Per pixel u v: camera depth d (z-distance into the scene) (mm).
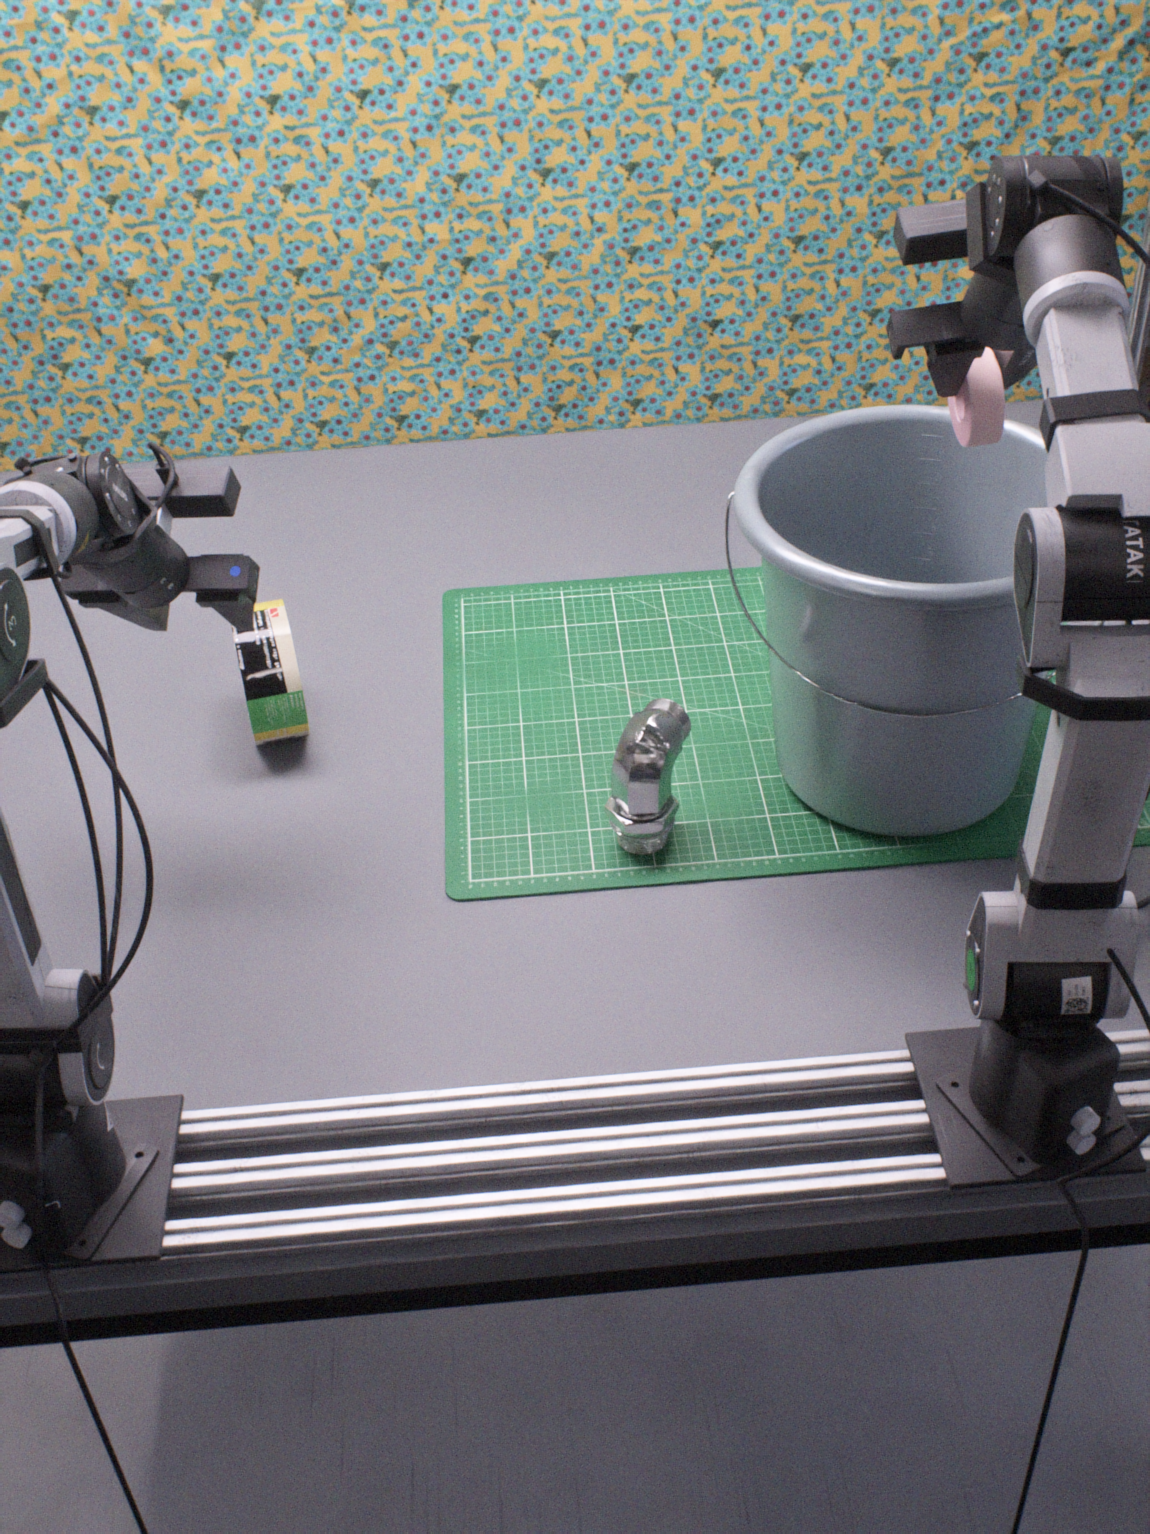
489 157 1720
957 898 1295
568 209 1760
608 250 1792
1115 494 849
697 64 1679
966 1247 1111
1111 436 869
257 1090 1167
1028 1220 1081
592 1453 1567
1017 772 1353
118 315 1792
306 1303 1090
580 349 1860
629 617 1612
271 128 1684
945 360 1120
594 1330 1669
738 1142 1097
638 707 1498
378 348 1840
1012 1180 1056
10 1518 1537
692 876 1320
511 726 1482
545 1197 1065
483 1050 1189
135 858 1365
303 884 1333
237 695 1539
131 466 1894
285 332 1820
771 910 1291
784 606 1256
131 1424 1606
